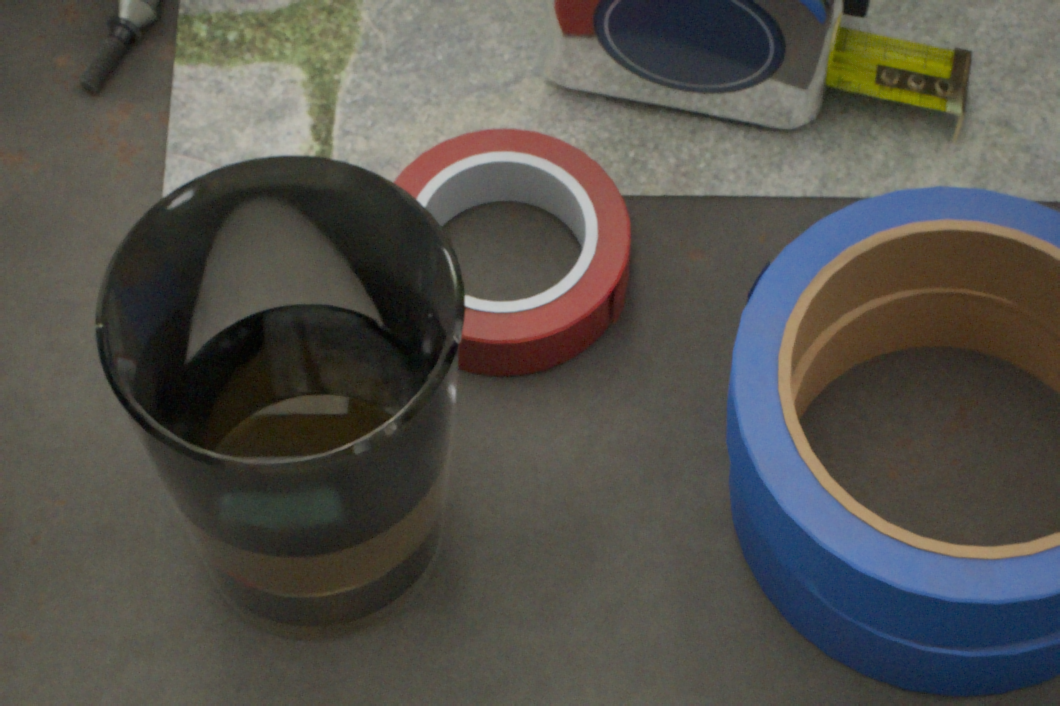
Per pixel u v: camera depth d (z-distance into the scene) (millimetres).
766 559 552
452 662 563
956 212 545
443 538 574
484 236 603
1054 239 542
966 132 609
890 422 581
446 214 600
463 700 559
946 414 582
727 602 566
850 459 578
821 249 542
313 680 562
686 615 565
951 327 580
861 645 545
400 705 559
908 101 598
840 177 605
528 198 602
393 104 617
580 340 583
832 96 614
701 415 583
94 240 606
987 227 542
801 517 519
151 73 624
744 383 530
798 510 519
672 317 593
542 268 599
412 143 612
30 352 595
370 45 624
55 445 586
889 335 580
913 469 577
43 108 621
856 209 545
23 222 609
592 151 610
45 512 580
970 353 587
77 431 587
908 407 583
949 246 549
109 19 622
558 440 582
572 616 566
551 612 566
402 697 560
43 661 566
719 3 564
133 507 579
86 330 597
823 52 575
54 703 562
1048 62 617
